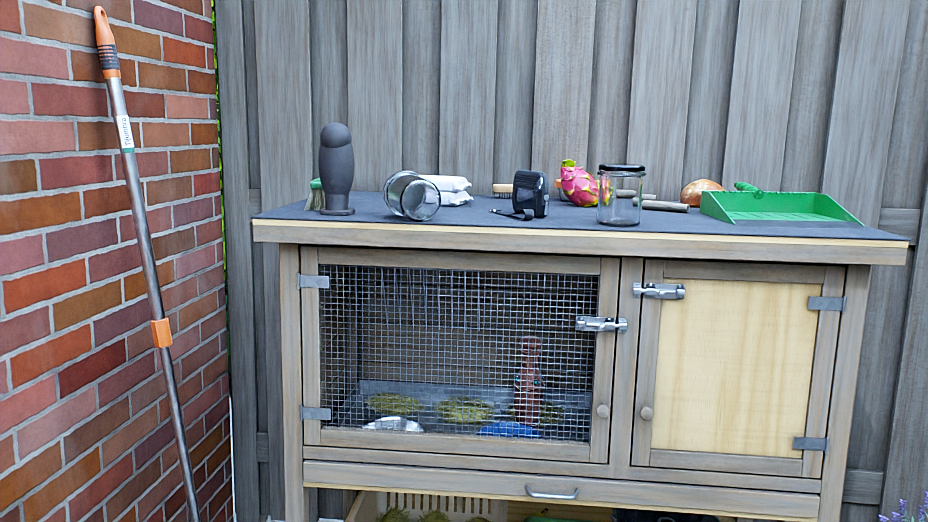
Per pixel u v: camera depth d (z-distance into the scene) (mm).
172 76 1652
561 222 1355
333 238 1335
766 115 1767
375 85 1839
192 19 1739
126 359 1507
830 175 1780
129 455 1536
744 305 1346
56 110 1260
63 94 1277
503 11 1808
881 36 1712
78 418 1356
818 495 1402
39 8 1211
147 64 1545
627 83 1813
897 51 1715
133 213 1409
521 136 1861
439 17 1824
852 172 1774
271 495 2087
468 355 1915
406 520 1774
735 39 1748
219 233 1930
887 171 1797
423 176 1618
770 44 1736
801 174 1816
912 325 1830
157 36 1582
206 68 1820
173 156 1668
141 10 1516
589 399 1901
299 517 1506
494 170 1884
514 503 1973
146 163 1554
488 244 1310
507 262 1364
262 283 2002
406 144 1892
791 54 1736
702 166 1834
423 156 1894
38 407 1244
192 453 1827
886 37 1711
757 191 1557
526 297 1871
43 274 1242
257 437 2074
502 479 1440
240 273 1983
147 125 1553
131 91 1488
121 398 1495
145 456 1601
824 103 1780
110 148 1421
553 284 1858
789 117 1793
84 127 1338
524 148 1866
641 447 1409
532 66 1826
